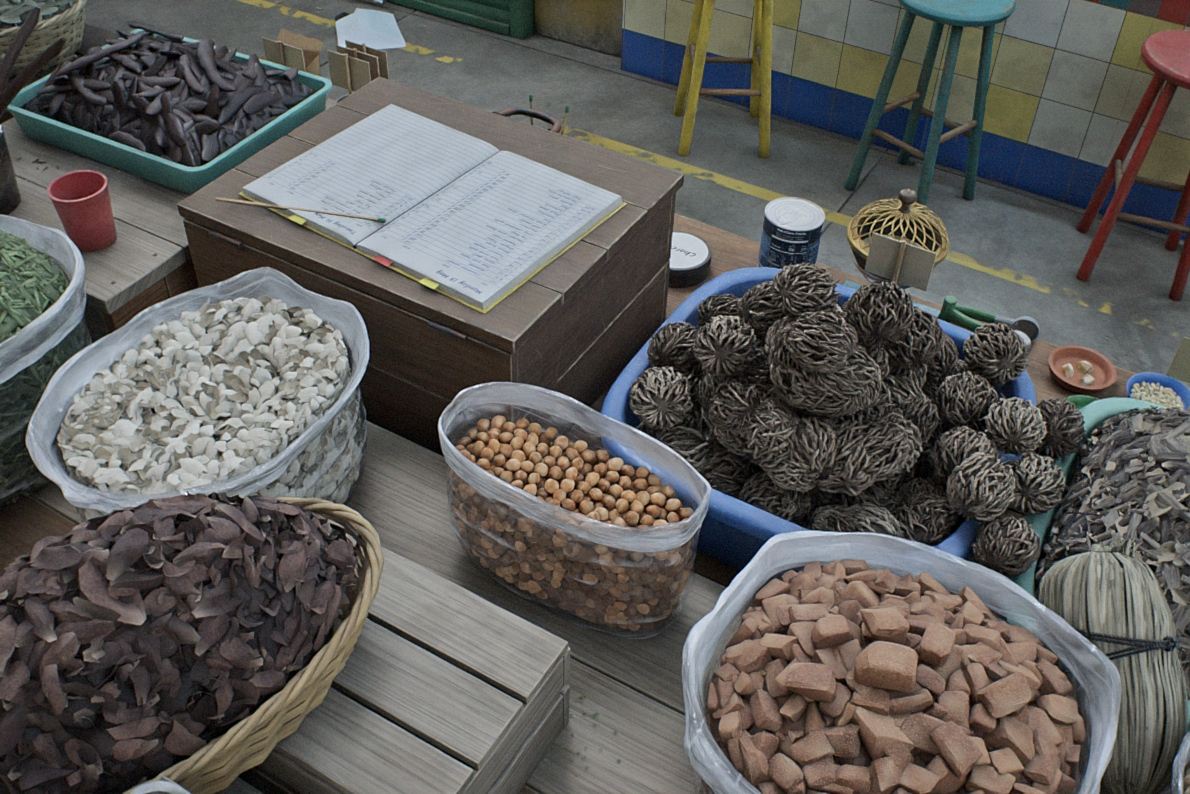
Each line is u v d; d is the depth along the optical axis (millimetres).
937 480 1239
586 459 1157
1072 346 1606
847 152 3514
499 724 946
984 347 1310
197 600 814
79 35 1903
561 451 1162
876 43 3353
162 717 804
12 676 756
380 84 1629
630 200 1419
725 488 1246
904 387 1228
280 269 1355
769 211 1680
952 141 3409
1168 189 3049
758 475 1243
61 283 1250
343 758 919
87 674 775
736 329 1207
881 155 3506
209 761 816
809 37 3453
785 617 964
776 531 1166
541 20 4023
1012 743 870
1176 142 3064
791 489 1195
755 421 1193
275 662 863
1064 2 3006
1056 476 1183
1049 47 3096
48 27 1750
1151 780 949
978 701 887
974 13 2833
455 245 1319
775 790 871
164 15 4137
